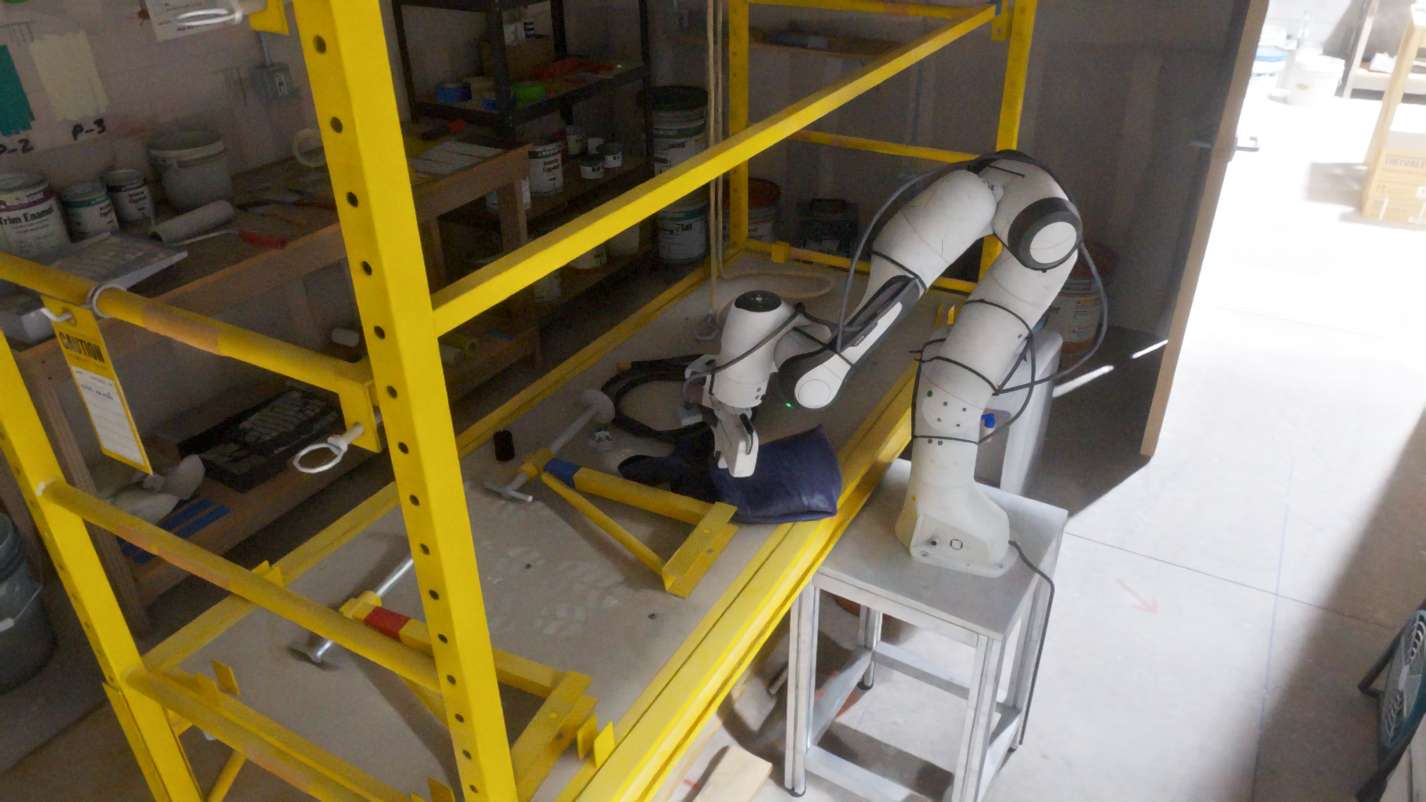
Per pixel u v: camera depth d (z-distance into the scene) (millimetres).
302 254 2642
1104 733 2252
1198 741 2229
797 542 1650
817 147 4289
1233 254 4627
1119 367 3713
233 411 3101
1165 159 3622
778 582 1577
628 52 4543
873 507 1913
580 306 4229
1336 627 2531
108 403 967
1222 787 2124
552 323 4092
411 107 3615
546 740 1238
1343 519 2911
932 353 1666
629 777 1259
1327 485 3057
